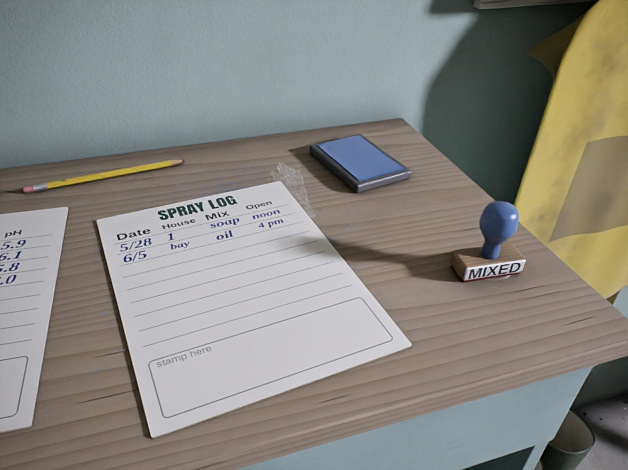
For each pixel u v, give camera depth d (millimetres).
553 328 428
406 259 495
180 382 377
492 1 667
